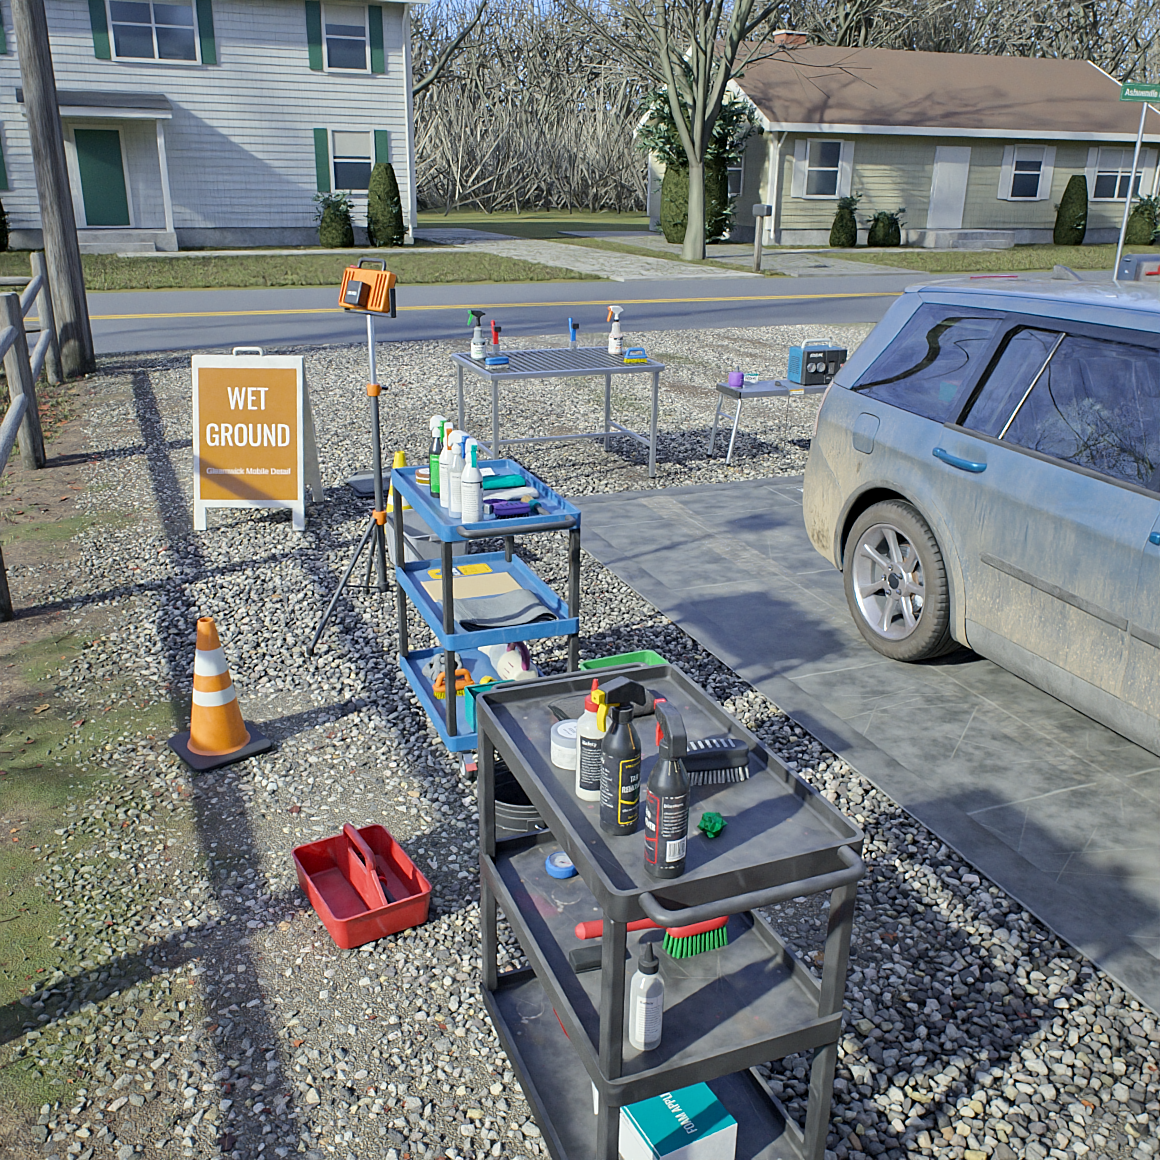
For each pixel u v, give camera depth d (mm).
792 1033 1819
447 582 3285
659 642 4609
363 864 3011
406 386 9914
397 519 3842
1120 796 3499
